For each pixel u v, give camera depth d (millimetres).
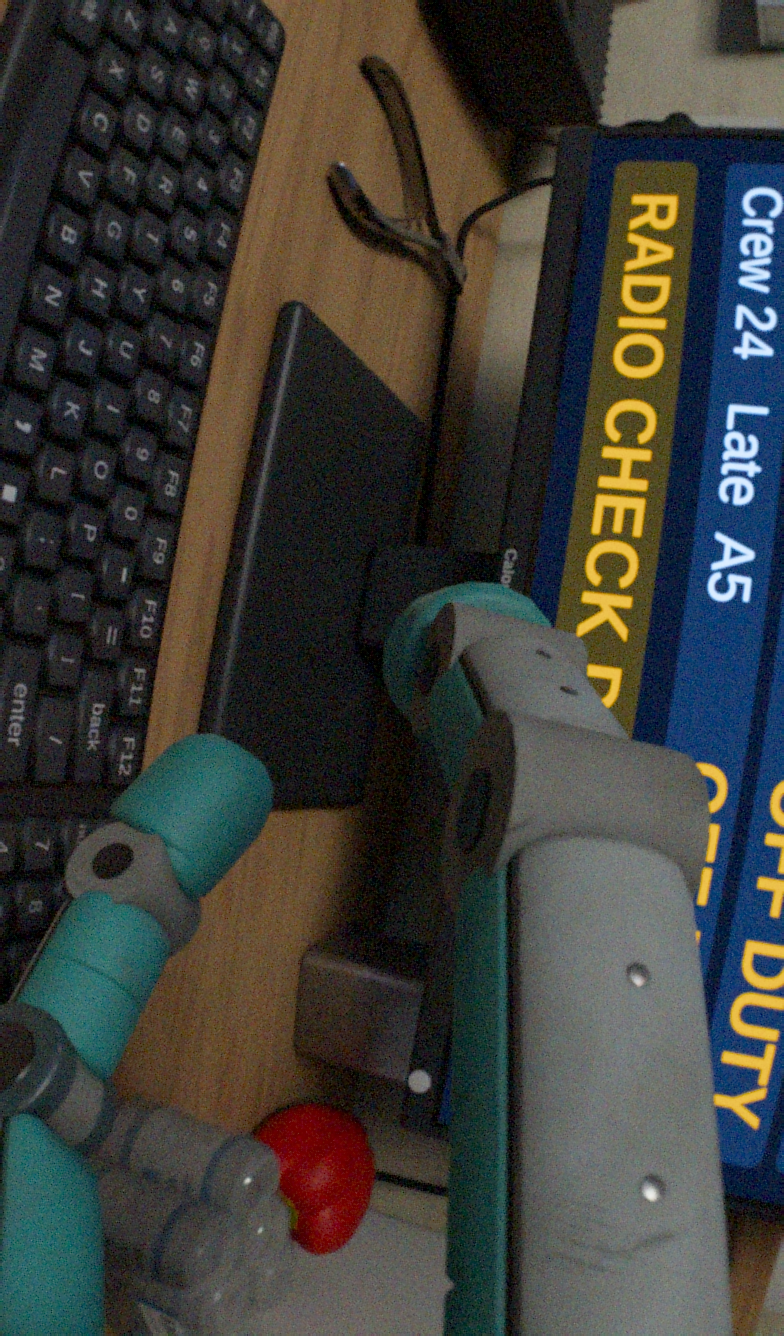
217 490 424
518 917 84
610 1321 60
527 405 475
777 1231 510
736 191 445
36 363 283
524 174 721
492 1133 74
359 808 620
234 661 433
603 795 92
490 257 705
